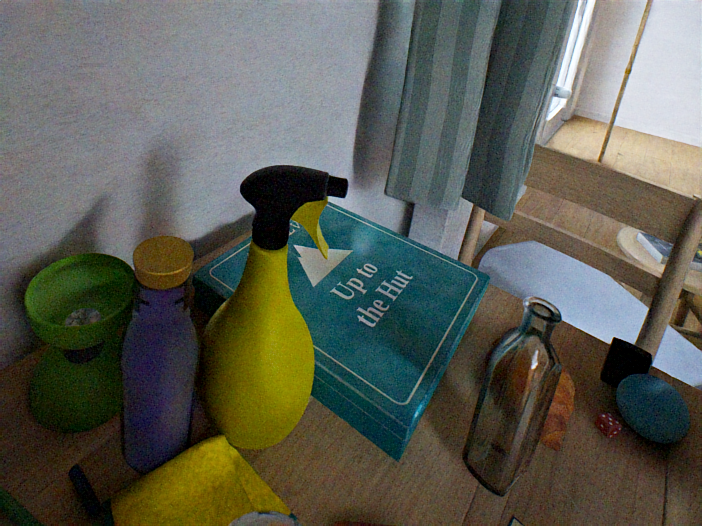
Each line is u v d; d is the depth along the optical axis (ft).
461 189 2.923
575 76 12.288
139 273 1.220
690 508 1.389
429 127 2.891
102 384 1.501
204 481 1.335
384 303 1.883
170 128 2.049
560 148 10.586
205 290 1.919
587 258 3.092
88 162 1.784
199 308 1.987
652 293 2.831
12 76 1.495
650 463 1.515
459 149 2.869
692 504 1.400
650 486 1.446
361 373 1.562
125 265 1.632
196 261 2.285
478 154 3.033
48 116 1.619
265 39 2.373
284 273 1.376
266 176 1.295
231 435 1.376
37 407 1.480
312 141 2.958
